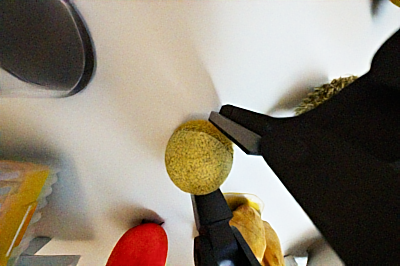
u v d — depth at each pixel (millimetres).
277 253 83
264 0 53
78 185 83
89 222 100
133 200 95
